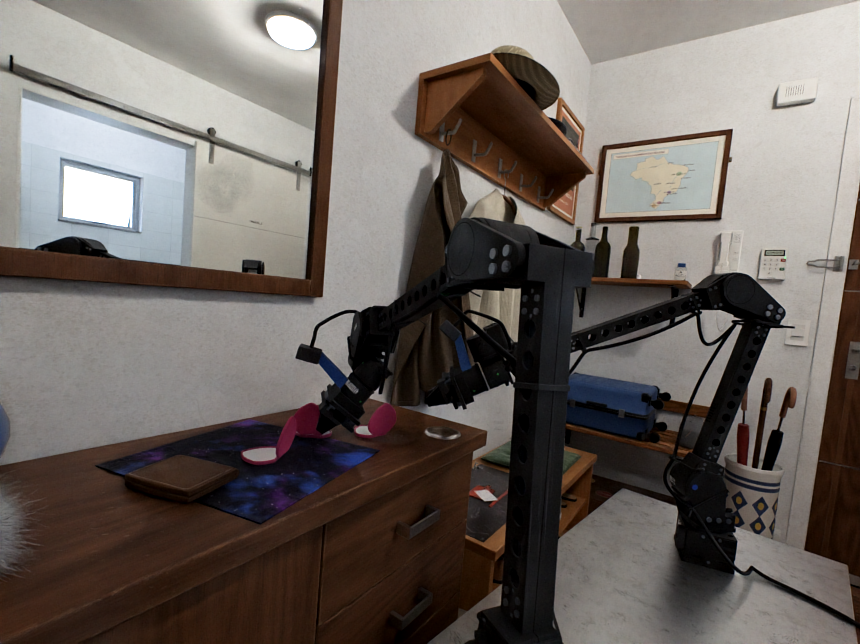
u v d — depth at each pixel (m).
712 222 2.195
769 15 2.013
